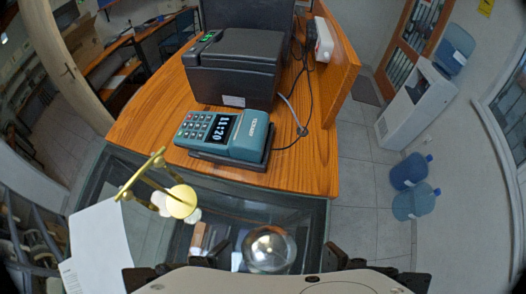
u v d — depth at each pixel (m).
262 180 0.280
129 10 1.268
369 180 1.259
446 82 0.665
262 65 0.262
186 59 0.270
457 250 0.393
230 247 0.114
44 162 0.989
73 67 0.493
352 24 1.882
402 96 1.118
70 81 0.585
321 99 0.379
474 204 0.405
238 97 0.334
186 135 0.278
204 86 0.323
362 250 0.922
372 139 1.516
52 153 1.114
